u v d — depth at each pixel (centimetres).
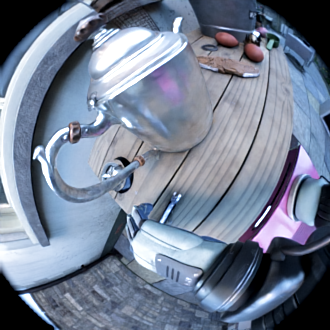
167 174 19.5
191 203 17.7
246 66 10.6
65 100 15.7
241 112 14.2
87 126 5.8
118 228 105.6
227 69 12.8
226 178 15.6
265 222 22.2
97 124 6.4
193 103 7.3
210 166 16.7
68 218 36.7
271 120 11.4
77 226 45.3
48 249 21.6
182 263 5.2
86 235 57.8
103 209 63.4
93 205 52.3
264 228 21.3
